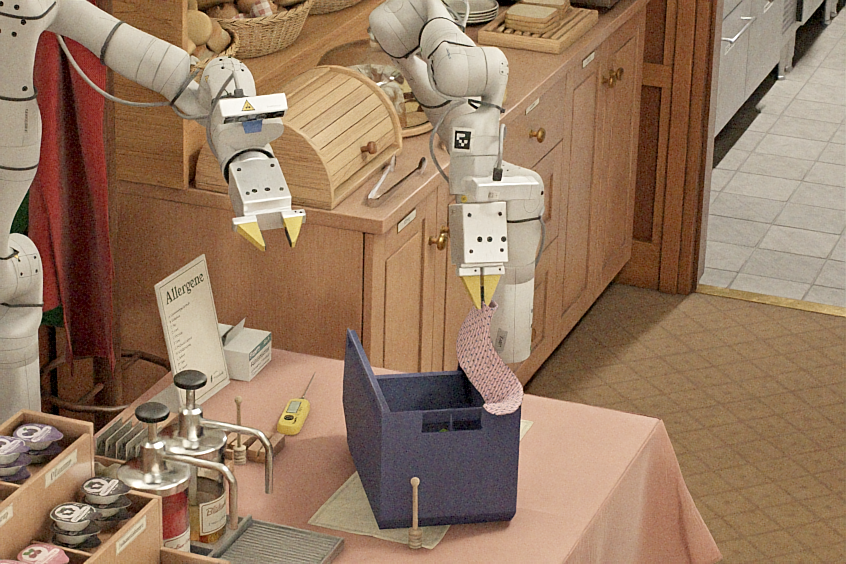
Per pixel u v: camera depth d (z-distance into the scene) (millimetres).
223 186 4409
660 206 6169
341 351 4431
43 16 3282
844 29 8702
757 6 7270
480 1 5596
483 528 3395
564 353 5855
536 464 3591
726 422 5502
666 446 3752
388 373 3892
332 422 3712
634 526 3689
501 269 3299
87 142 3948
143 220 4493
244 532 3349
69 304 4176
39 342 4644
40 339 4646
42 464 3064
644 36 6039
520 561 3306
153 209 4477
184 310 3723
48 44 3883
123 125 4425
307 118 4388
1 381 3535
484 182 3179
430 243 4624
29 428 3086
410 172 4547
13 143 3363
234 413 3735
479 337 3310
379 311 4418
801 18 8058
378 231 4311
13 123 3350
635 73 5948
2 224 3420
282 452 3609
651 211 6200
